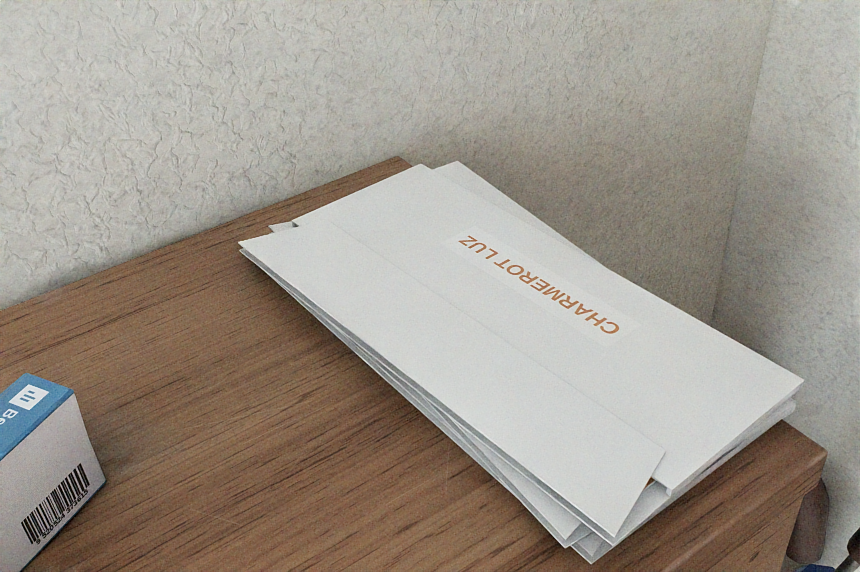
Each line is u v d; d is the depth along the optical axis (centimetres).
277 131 49.6
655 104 67.9
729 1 67.2
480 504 33.6
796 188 75.4
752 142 77.2
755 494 33.6
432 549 32.2
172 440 36.6
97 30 41.4
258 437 36.5
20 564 31.7
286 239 44.1
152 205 47.3
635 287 41.1
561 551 31.9
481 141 59.1
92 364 40.2
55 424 31.6
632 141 68.4
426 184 48.2
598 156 66.9
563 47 59.4
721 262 85.1
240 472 35.2
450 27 53.2
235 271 45.1
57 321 42.5
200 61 45.0
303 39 47.8
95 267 47.1
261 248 43.6
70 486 33.1
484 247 43.6
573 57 60.4
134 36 42.5
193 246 46.8
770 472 34.4
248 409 37.8
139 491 34.6
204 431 36.9
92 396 38.6
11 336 41.8
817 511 50.5
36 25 39.8
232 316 42.4
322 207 46.5
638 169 70.5
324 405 37.8
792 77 71.7
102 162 44.6
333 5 47.9
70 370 39.9
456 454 35.5
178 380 39.2
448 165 50.6
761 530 35.7
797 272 78.6
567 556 31.8
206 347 40.8
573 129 63.8
